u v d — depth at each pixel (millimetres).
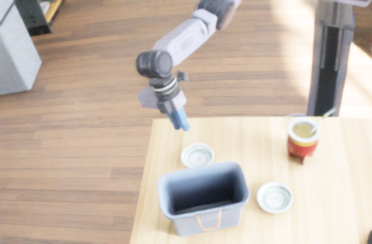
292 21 2813
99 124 2661
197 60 2796
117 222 2176
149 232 1087
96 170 2432
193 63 2786
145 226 1101
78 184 2406
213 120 1259
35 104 2982
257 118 1216
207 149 1177
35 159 2631
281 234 974
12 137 2829
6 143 2809
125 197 2259
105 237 2141
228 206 905
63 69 3158
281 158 1106
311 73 1545
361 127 1086
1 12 2663
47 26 3517
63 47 3364
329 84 1539
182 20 3155
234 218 984
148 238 1077
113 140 2541
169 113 1027
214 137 1218
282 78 2478
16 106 3036
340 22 1285
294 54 2586
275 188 1043
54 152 2621
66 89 2987
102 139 2572
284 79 2468
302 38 2667
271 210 1007
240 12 3037
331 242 920
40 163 2596
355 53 2445
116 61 3033
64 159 2559
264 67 2581
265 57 2639
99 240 2140
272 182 1043
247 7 3059
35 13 3420
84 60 3155
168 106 1019
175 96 1004
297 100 2335
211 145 1203
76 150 2577
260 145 1153
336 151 1066
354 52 2453
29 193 2470
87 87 2933
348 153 1050
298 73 2468
